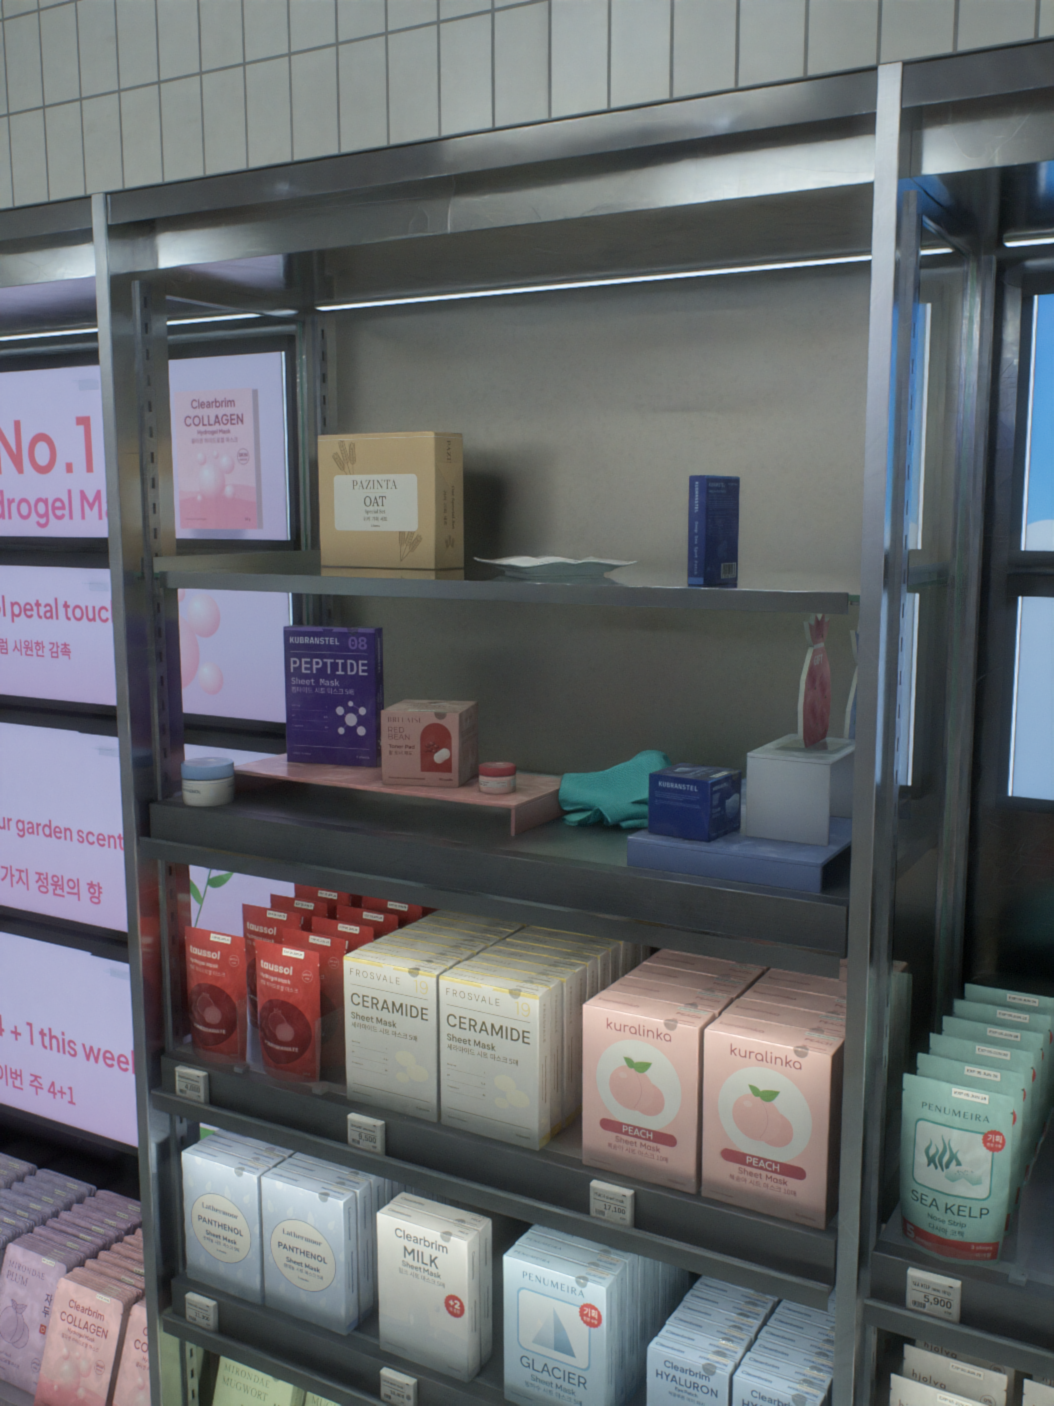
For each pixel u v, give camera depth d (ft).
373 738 5.385
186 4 4.592
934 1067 4.131
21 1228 6.856
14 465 7.133
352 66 4.293
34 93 5.001
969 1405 4.029
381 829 4.838
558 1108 4.740
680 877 4.207
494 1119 4.696
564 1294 4.632
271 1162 5.416
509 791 4.913
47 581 7.118
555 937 5.153
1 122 5.106
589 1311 4.589
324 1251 5.190
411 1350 5.032
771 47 3.624
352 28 4.274
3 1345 6.568
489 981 4.675
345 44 4.295
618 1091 4.417
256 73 4.484
